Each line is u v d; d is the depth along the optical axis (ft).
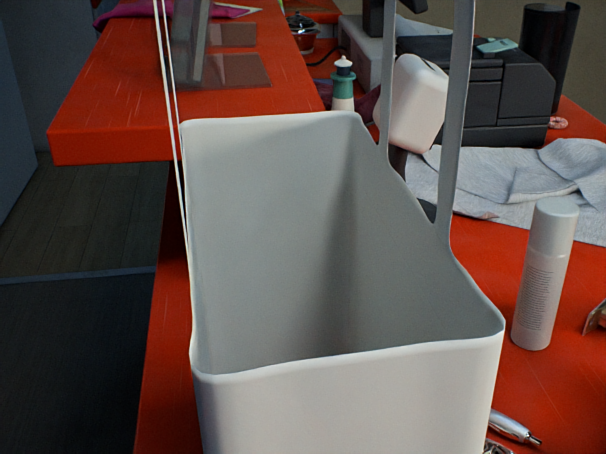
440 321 0.829
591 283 2.208
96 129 1.651
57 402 5.800
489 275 2.236
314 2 5.264
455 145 0.718
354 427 0.654
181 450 1.564
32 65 9.750
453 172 0.732
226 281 1.288
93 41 9.730
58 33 9.587
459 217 2.585
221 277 1.281
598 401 1.733
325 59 4.307
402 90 2.164
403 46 3.121
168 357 1.845
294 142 1.166
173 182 2.797
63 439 5.443
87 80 1.980
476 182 2.826
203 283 1.271
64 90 10.019
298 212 1.241
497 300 2.113
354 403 0.636
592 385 1.785
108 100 1.831
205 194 1.182
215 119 1.113
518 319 1.878
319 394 0.620
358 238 1.242
